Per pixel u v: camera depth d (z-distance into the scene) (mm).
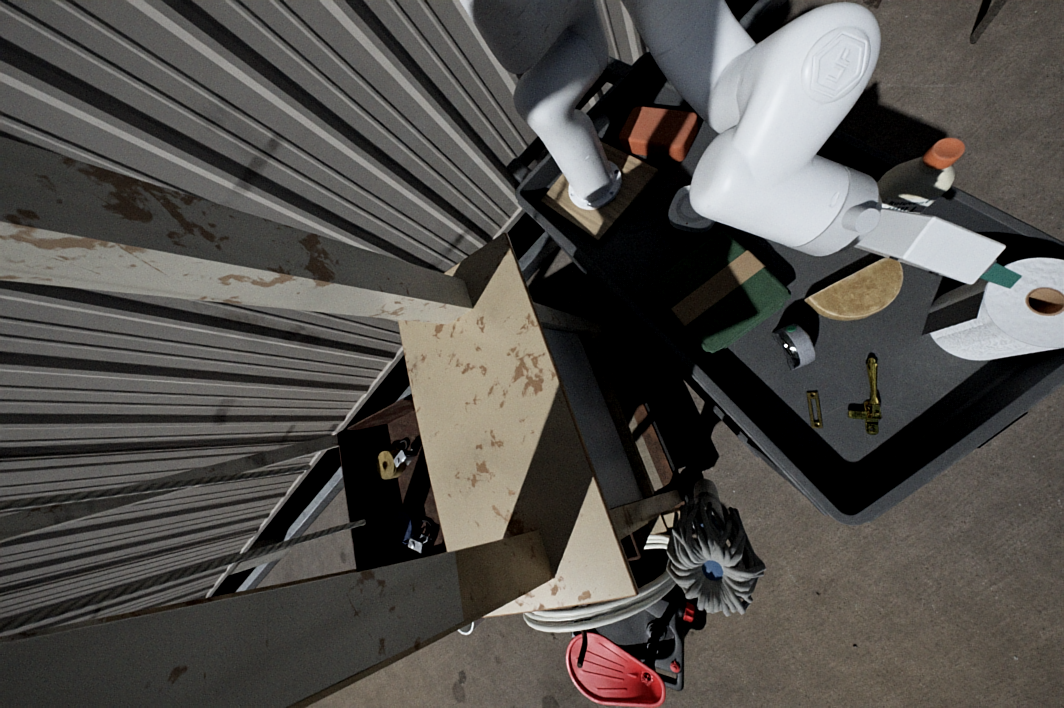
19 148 105
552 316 661
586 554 273
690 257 576
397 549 1044
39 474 852
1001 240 397
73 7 429
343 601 138
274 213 811
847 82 188
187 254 144
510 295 361
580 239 751
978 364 411
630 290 675
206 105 598
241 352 1015
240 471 807
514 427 328
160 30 498
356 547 969
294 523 2160
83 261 121
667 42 264
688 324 557
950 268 219
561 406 310
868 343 476
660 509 736
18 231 100
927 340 442
